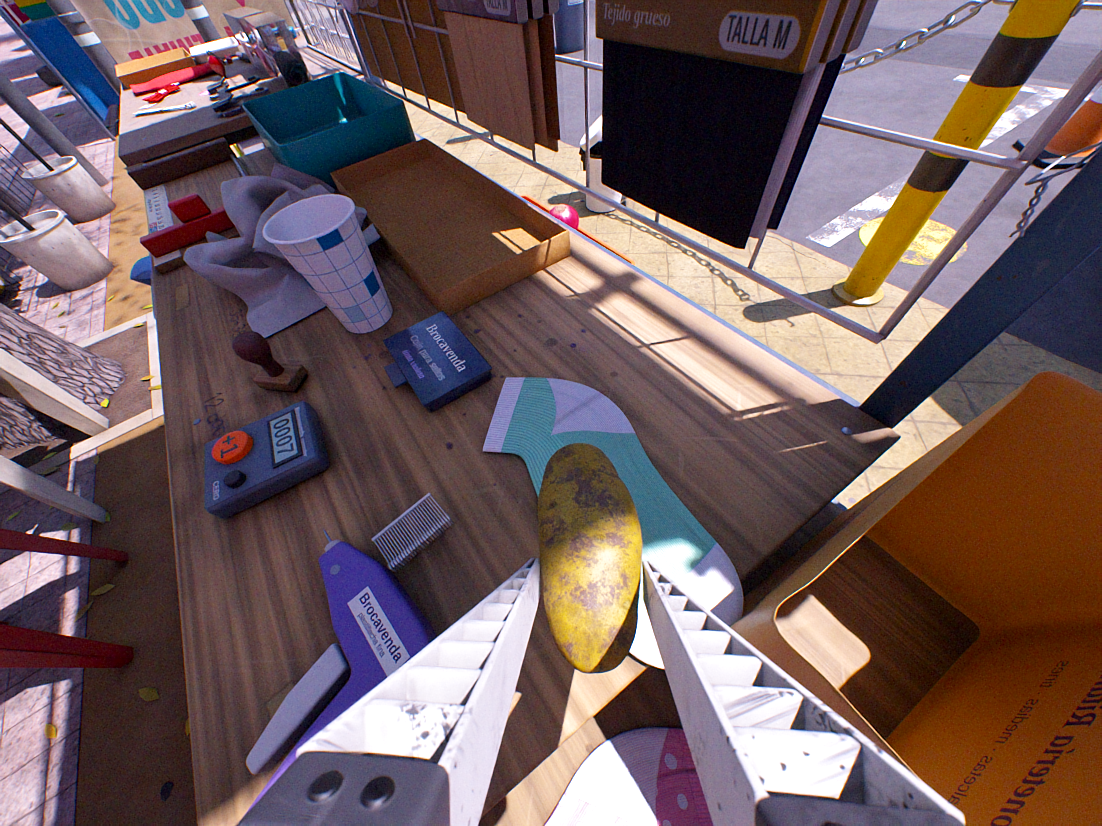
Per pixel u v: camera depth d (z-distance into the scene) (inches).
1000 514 9.81
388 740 2.93
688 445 11.29
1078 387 7.56
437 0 13.31
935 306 50.28
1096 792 6.02
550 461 7.62
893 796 2.31
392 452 12.41
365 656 8.27
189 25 136.48
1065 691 7.95
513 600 5.24
